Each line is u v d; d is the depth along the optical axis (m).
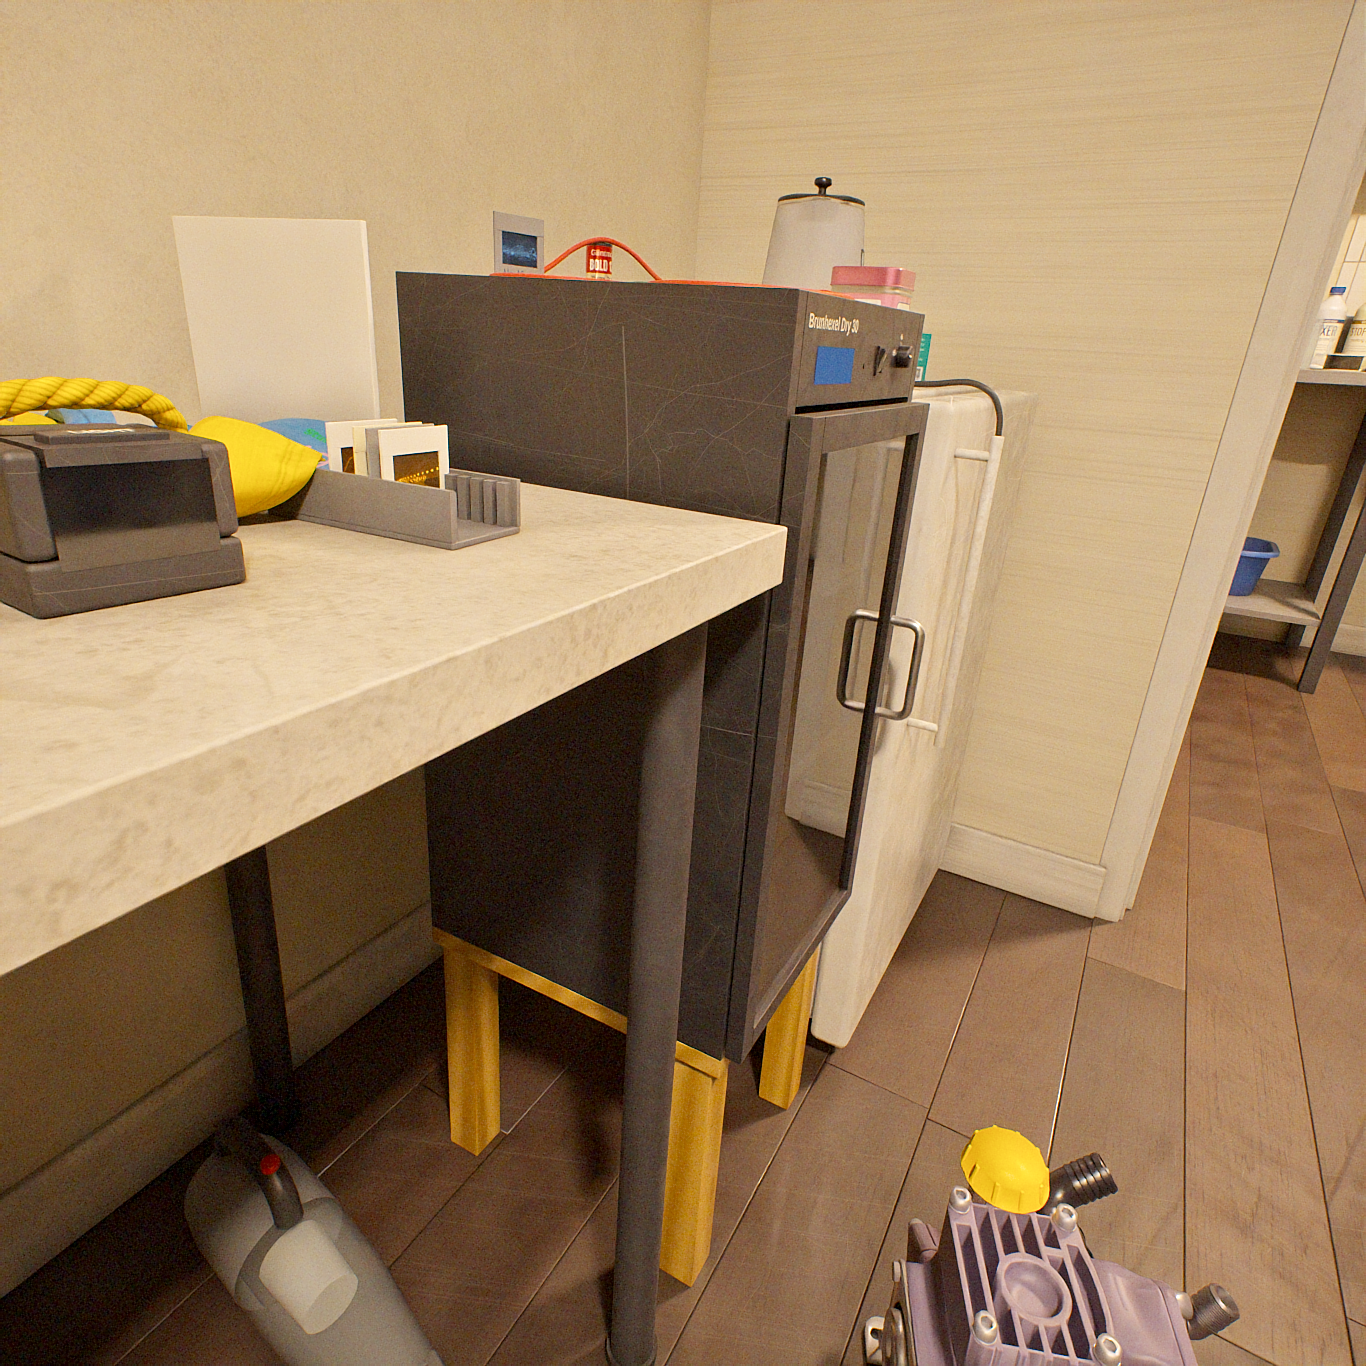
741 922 0.709
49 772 0.213
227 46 0.771
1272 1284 0.934
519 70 1.066
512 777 0.786
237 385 0.730
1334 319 2.717
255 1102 1.055
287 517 0.486
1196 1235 0.977
